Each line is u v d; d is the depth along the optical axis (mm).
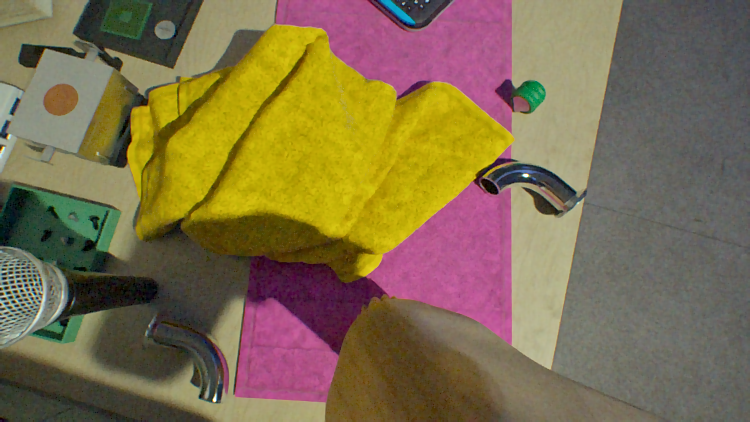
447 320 153
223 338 326
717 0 1225
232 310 330
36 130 302
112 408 316
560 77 370
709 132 1150
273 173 293
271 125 295
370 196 332
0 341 189
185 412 316
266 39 301
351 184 298
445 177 337
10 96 336
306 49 311
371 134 322
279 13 373
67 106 305
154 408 316
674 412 1017
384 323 151
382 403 122
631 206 1109
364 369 138
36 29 372
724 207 1112
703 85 1175
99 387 319
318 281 331
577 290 1067
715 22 1211
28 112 304
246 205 288
